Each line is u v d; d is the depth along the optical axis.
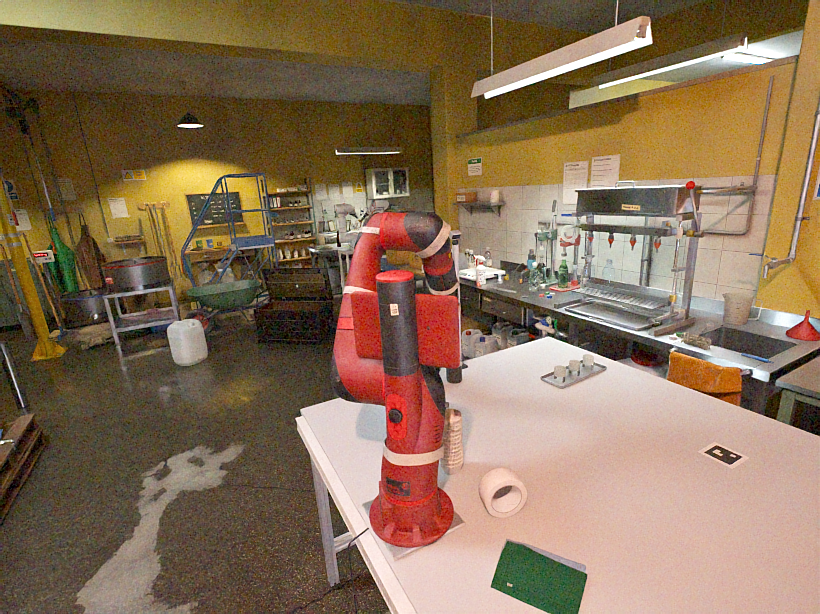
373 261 1.115
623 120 2.701
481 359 1.927
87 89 5.900
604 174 2.885
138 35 2.908
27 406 3.615
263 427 3.063
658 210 1.991
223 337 5.099
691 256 2.029
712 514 0.985
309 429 1.447
